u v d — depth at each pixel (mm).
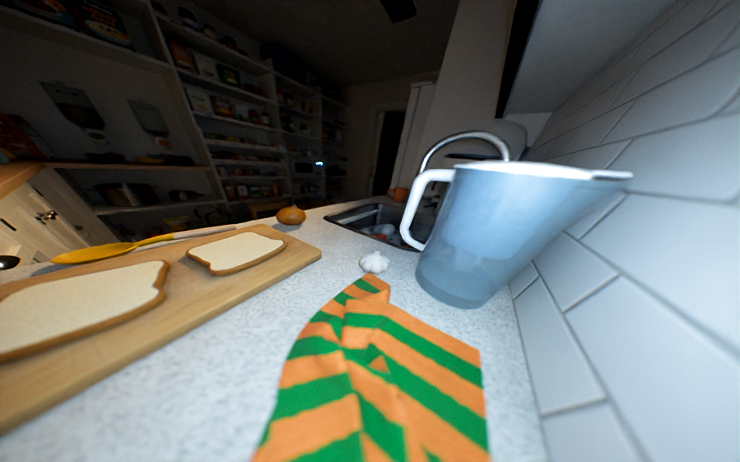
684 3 217
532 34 322
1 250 401
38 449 97
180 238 303
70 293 163
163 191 1478
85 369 119
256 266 243
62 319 140
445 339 184
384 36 1321
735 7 147
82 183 1161
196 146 1444
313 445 106
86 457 96
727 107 115
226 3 1176
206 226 1398
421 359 162
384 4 1002
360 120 2397
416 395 136
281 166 2030
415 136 1079
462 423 124
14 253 418
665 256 107
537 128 706
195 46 1244
